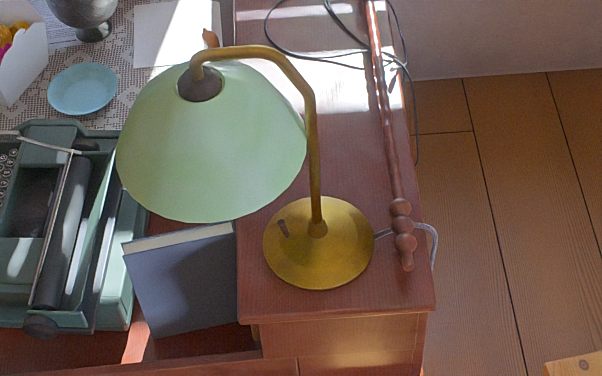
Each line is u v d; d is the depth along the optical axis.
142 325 1.235
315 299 0.998
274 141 0.837
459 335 2.037
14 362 1.211
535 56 2.470
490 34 2.398
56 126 1.330
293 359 1.103
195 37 1.573
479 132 2.396
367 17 1.217
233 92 0.825
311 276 0.998
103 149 1.332
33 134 1.321
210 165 0.811
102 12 1.506
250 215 1.073
